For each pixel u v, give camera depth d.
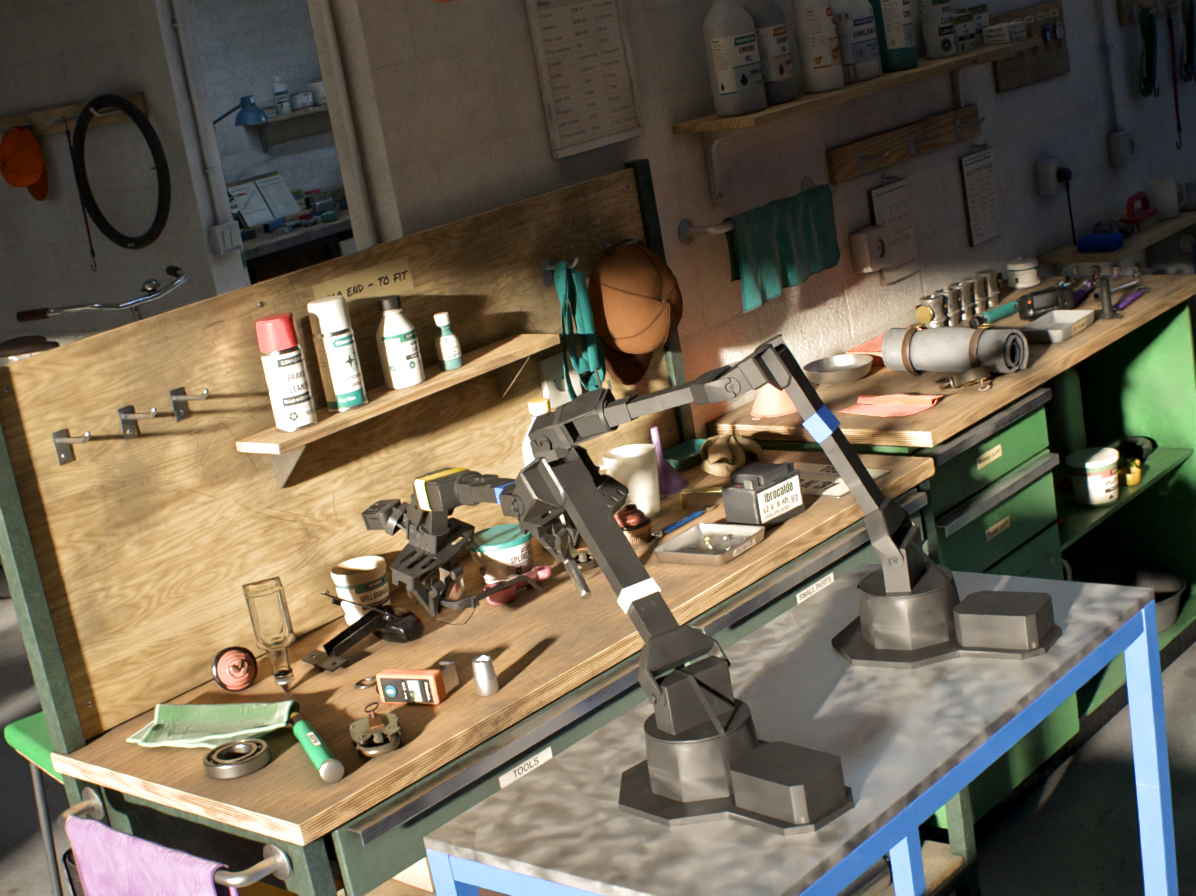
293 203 8.345
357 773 2.274
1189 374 4.163
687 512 3.089
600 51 3.283
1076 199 4.635
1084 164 4.662
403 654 2.661
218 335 2.669
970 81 4.234
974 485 3.405
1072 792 3.735
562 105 3.217
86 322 6.131
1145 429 4.280
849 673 2.406
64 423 2.483
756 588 2.786
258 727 2.448
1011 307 3.990
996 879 3.456
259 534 2.740
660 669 2.125
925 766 2.103
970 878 3.329
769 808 2.030
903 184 4.018
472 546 2.889
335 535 2.850
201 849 2.401
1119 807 3.634
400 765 2.276
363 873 2.239
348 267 2.845
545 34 3.177
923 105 4.088
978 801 3.473
